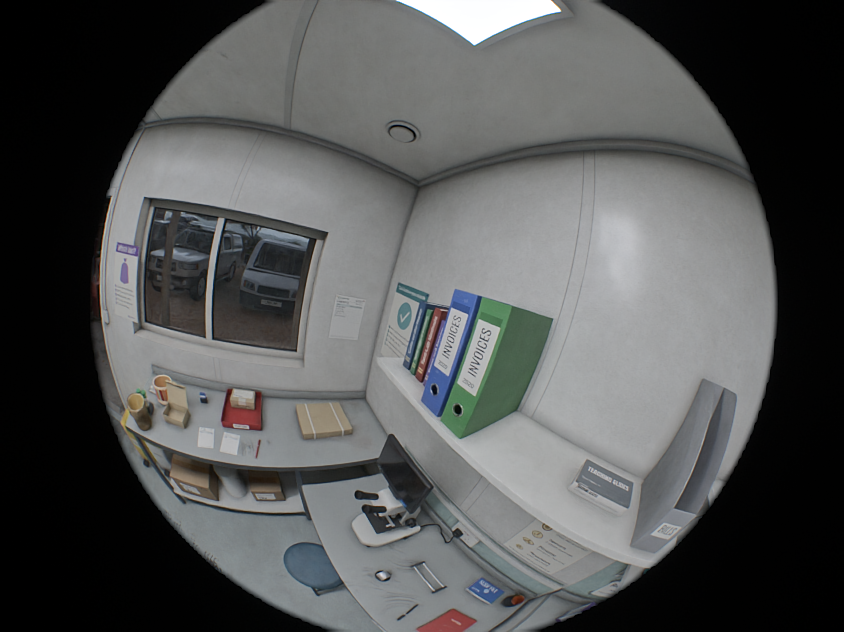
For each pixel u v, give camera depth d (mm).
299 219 991
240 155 633
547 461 353
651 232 339
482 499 587
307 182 949
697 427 106
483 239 843
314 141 860
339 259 1201
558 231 586
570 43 125
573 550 219
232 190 684
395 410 1161
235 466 463
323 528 478
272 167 790
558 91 316
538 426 510
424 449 907
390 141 876
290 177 878
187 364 653
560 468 325
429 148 888
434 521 705
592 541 103
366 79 431
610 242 446
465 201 965
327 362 1303
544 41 158
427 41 254
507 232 750
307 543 421
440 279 1023
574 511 190
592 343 464
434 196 1192
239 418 738
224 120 433
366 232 1256
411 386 604
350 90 488
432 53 303
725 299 135
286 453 724
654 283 335
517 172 733
